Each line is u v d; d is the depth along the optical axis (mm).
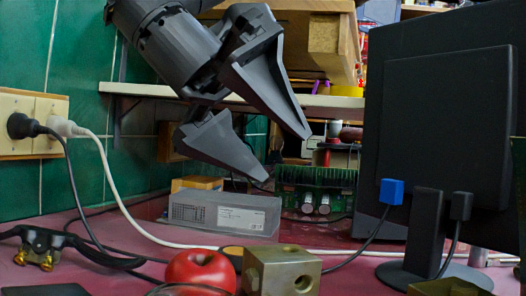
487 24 435
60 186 693
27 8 592
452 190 443
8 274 371
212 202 718
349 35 768
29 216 609
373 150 608
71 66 716
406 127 529
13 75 575
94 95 791
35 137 528
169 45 361
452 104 461
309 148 2201
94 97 791
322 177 931
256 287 404
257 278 405
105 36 814
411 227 488
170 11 381
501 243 379
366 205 605
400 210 538
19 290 299
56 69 676
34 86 624
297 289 416
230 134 415
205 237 661
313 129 2473
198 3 410
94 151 797
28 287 311
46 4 636
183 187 840
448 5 2064
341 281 489
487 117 410
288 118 330
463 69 449
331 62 822
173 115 1141
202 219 718
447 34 495
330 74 1009
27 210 605
